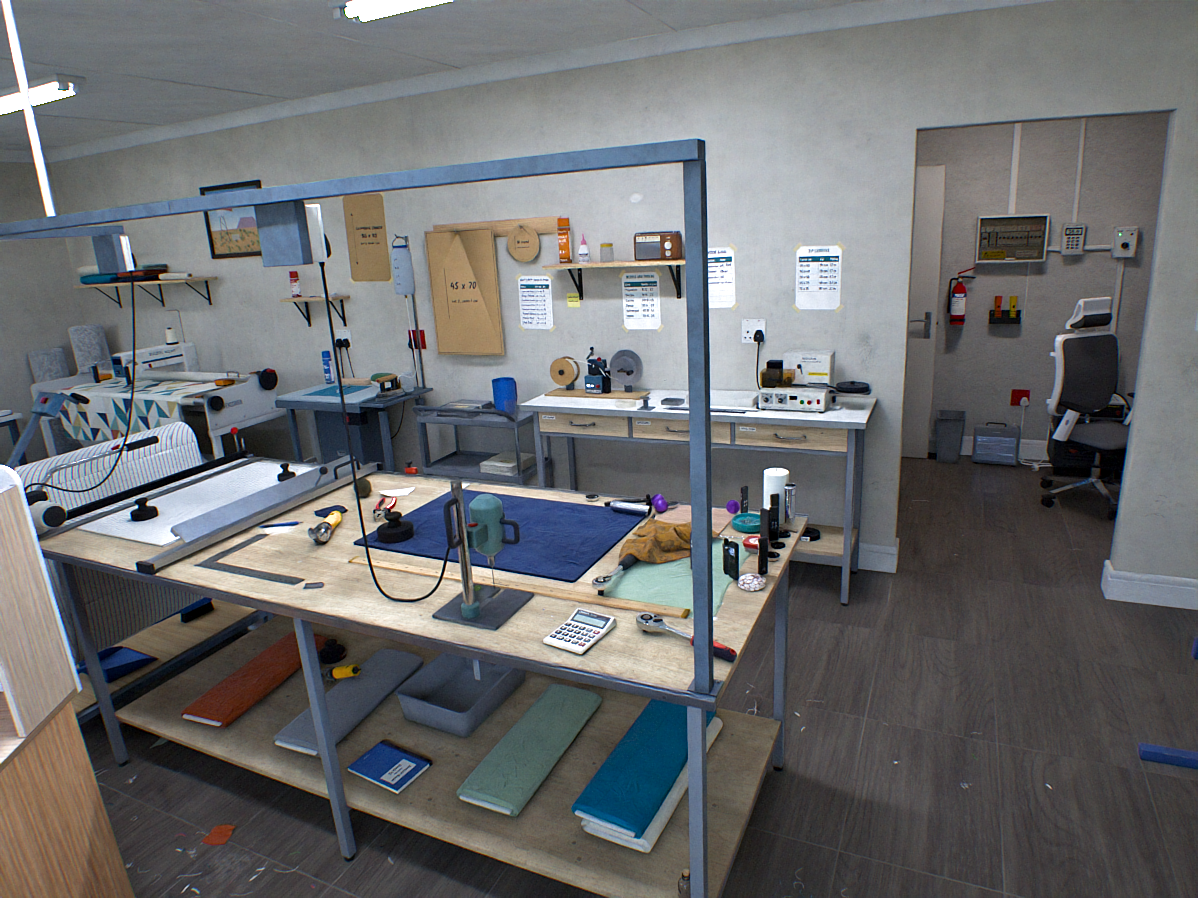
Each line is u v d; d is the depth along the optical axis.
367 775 2.242
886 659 3.054
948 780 2.371
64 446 5.742
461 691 2.660
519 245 4.102
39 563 1.766
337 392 4.584
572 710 2.441
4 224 1.946
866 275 3.467
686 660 1.554
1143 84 2.832
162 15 2.694
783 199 3.526
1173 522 3.209
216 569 2.124
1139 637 3.074
